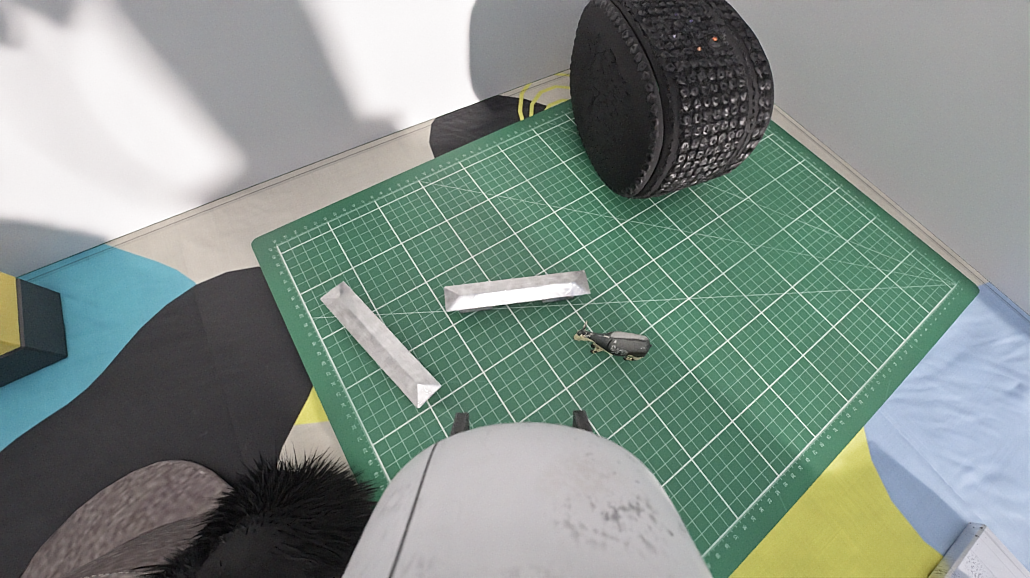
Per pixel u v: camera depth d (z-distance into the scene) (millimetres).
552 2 375
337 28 289
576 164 393
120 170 284
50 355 268
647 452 274
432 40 339
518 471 69
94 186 283
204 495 232
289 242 331
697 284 339
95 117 250
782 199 391
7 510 235
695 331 319
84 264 312
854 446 287
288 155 353
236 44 262
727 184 395
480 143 398
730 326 323
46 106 232
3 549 226
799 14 396
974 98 317
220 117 294
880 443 290
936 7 311
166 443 258
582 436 84
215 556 156
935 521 267
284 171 364
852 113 398
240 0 244
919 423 298
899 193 396
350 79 327
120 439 257
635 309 324
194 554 155
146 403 269
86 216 296
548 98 439
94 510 227
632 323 319
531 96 439
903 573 252
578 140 409
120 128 263
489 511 60
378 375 286
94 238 314
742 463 275
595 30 311
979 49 301
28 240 286
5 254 285
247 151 328
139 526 217
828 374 310
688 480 268
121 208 307
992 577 244
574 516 60
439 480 71
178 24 236
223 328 296
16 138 235
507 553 52
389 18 304
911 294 350
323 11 275
